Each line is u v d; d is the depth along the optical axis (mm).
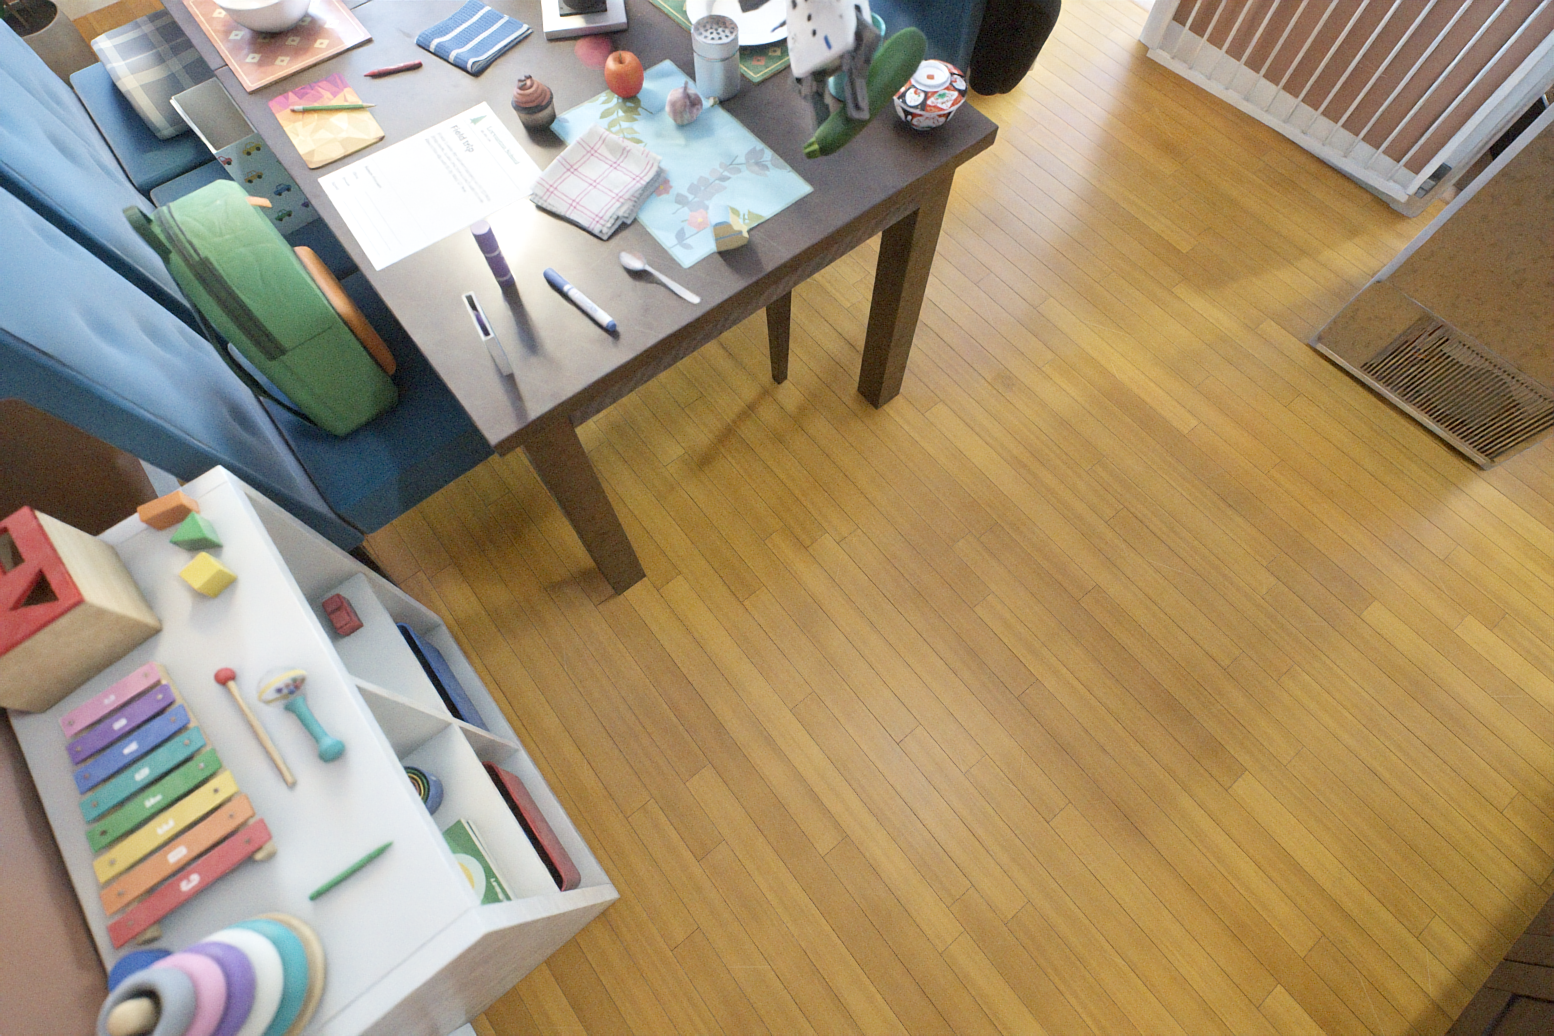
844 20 859
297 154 1151
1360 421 1813
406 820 819
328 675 883
